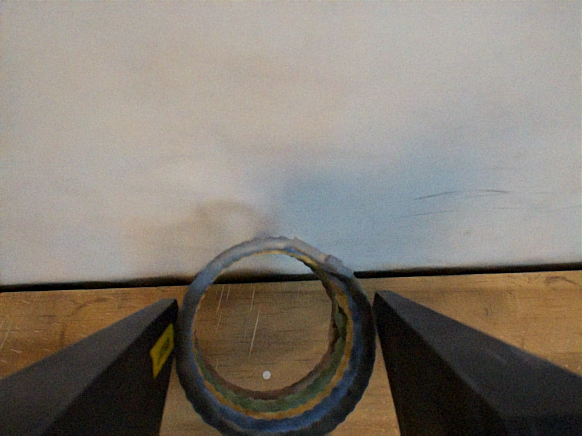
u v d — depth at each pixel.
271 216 0.373
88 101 0.252
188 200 0.347
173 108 0.259
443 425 0.092
